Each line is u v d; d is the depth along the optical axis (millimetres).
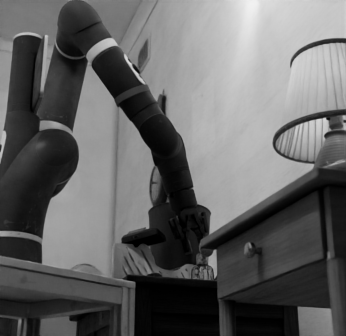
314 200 1001
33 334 1645
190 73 2994
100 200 4112
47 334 3120
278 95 2105
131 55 4190
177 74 3185
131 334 1424
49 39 4223
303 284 1148
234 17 2554
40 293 1295
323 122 1552
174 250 1971
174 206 1782
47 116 1765
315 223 991
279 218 1103
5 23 4052
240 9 2504
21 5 3871
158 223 2015
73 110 1812
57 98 1791
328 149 1378
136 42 4099
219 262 1328
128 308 1442
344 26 1774
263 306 1635
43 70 1503
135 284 1468
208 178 2616
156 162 1774
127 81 1680
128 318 1434
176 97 3156
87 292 1361
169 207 2000
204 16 2901
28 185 1452
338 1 1820
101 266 3973
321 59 1401
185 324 1561
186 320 1565
